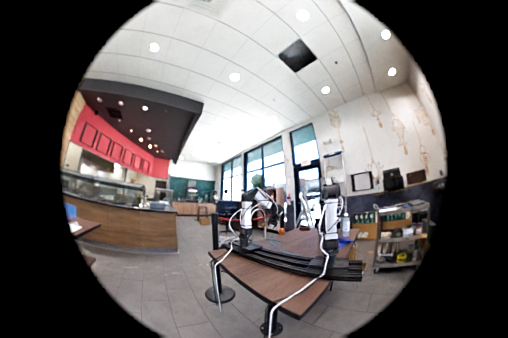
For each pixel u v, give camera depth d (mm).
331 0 526
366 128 2368
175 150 5383
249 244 877
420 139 1187
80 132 1272
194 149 6218
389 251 868
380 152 2065
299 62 2086
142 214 1662
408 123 1426
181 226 4070
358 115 2538
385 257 834
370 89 2067
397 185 1611
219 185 8420
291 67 2247
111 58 879
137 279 743
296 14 945
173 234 1942
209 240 2944
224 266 573
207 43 1465
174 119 3122
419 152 1224
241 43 1548
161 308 494
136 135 3585
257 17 1065
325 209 504
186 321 450
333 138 3121
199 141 5355
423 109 998
